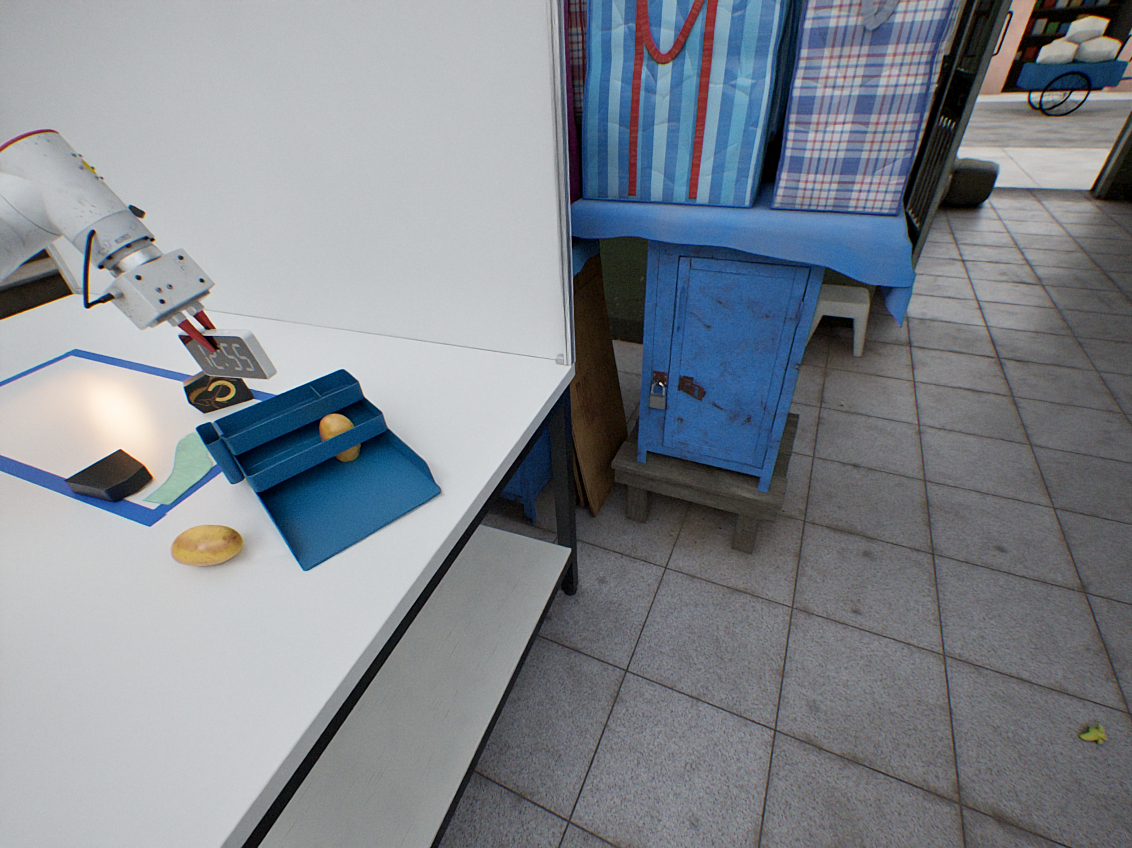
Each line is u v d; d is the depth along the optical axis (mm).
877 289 3519
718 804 1222
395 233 1210
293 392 970
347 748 1141
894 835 1158
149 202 1446
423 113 1026
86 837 519
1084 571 1673
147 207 1461
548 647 1563
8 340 1520
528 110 952
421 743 1141
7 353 1448
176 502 912
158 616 724
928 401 2461
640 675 1479
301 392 980
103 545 839
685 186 1213
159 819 528
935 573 1698
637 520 1944
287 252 1366
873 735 1322
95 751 585
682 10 1032
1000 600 1607
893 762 1272
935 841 1146
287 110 1130
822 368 2748
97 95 1297
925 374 2648
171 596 751
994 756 1271
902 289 1109
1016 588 1637
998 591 1632
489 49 918
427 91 999
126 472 933
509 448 984
